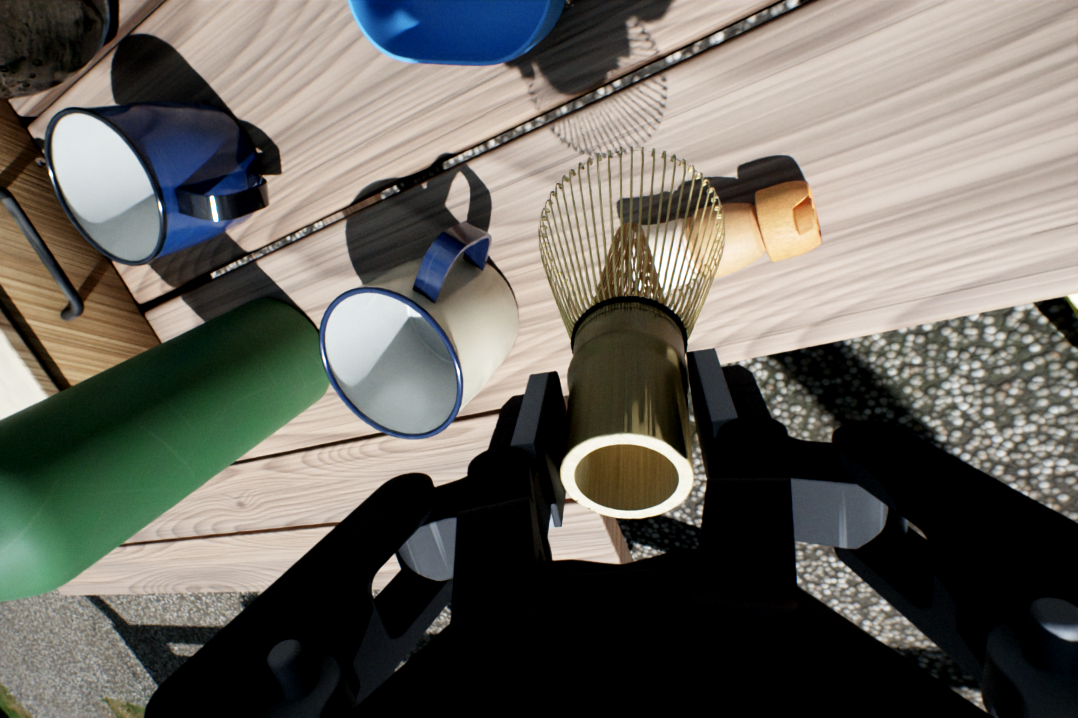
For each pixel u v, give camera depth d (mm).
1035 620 72
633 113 299
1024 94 239
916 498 92
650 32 281
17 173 466
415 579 127
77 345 477
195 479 368
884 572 106
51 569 301
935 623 96
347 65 348
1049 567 77
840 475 108
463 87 327
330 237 407
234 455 394
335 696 94
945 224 268
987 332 947
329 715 93
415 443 913
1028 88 238
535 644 74
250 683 91
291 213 412
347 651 106
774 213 266
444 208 363
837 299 299
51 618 3199
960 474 94
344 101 359
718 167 294
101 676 3290
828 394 1086
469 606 86
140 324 518
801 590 85
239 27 365
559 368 381
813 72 263
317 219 410
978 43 238
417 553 124
